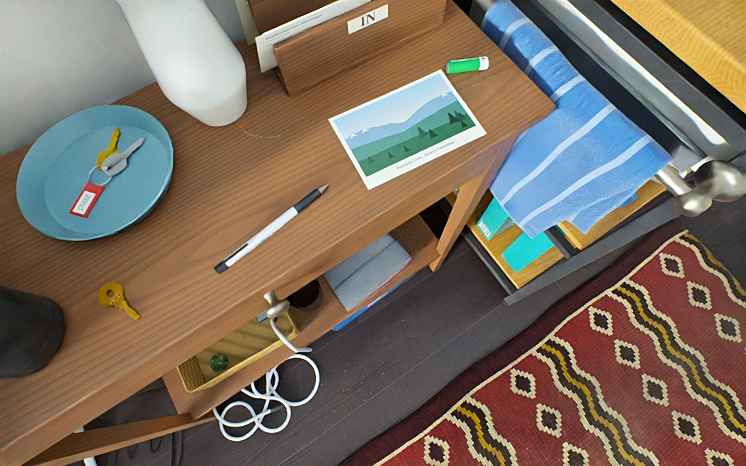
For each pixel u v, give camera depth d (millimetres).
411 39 500
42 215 407
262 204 424
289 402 1083
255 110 466
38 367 356
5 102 425
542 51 479
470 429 1058
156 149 443
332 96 472
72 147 444
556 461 1033
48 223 403
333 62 461
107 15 414
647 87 486
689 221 1268
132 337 377
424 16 477
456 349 1137
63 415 361
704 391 1089
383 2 426
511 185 670
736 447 1039
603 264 1221
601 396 1086
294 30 400
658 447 1042
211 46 367
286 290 499
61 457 530
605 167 479
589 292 1181
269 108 467
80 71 443
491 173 619
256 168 439
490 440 1050
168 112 466
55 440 455
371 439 1058
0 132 447
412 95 471
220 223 417
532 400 1083
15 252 407
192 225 416
